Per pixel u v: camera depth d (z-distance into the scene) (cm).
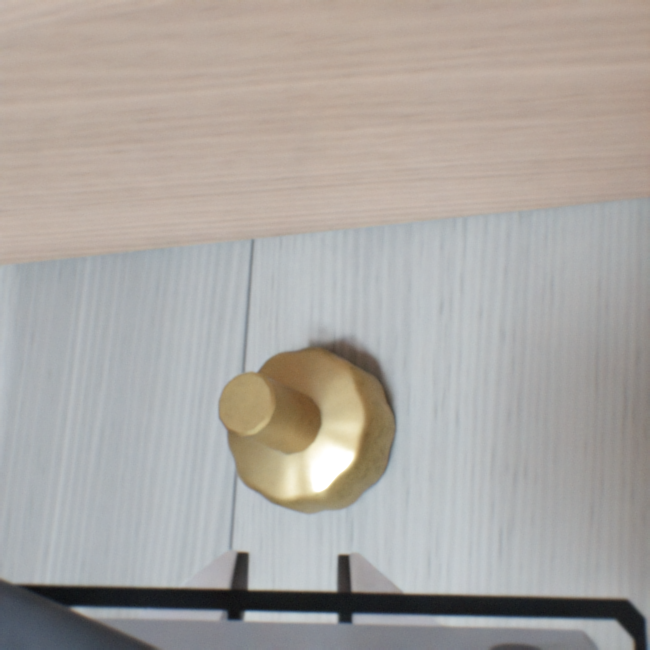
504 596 15.7
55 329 47.8
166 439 45.2
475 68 33.5
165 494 44.8
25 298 48.6
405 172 39.4
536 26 31.5
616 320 40.2
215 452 44.4
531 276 41.5
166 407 45.4
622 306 40.2
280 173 39.9
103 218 44.0
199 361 45.3
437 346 42.2
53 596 16.0
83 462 46.2
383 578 27.1
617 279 40.4
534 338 41.0
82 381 46.9
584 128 36.1
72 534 45.8
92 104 36.5
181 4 31.4
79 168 40.4
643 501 38.8
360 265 43.8
